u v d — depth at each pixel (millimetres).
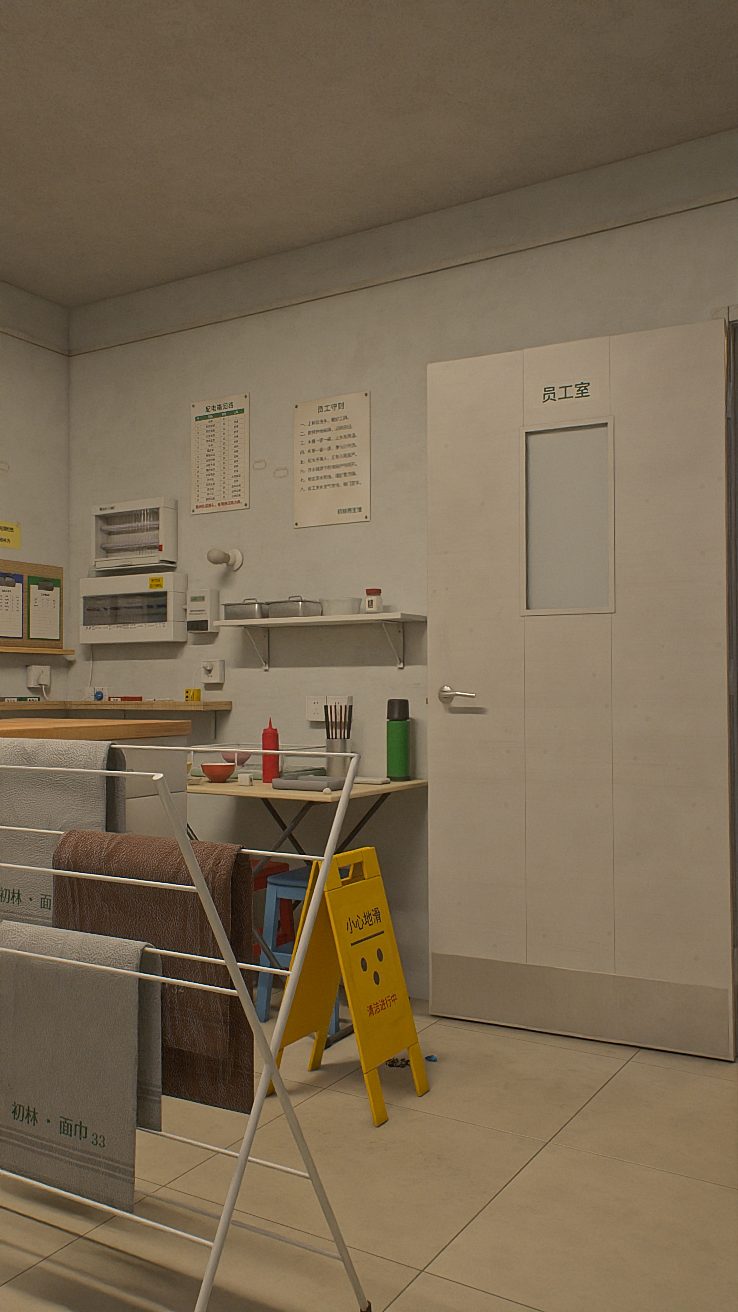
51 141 3043
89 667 4255
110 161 3153
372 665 3558
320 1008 2744
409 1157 2282
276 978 3674
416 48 2605
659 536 2973
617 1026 2991
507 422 3183
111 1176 1707
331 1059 2876
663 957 2940
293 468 3750
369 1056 2480
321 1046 2802
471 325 3395
